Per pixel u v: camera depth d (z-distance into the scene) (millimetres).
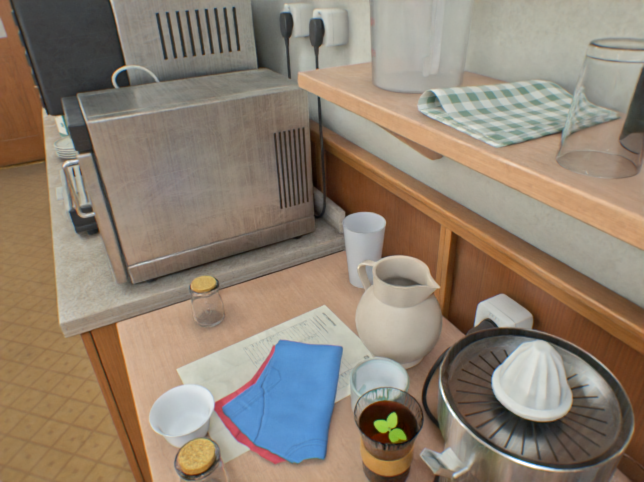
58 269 1097
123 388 1086
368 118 611
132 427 1145
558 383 441
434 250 923
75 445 1730
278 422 702
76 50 1035
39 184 3742
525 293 740
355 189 1143
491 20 670
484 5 674
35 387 1970
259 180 1047
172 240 1011
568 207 382
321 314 933
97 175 888
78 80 1060
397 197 990
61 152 1655
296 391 751
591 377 501
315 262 1090
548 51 604
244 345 866
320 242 1164
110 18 1040
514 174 423
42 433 1778
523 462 406
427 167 885
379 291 753
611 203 352
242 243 1095
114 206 923
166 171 942
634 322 558
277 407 725
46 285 2582
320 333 887
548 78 614
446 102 524
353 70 760
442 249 873
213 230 1046
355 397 682
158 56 1115
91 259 1129
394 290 732
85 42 1036
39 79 1028
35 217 3266
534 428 455
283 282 1028
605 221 357
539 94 558
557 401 446
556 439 444
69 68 1043
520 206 712
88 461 1673
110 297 1001
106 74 1081
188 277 1054
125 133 877
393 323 742
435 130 504
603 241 606
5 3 3626
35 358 2113
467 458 449
